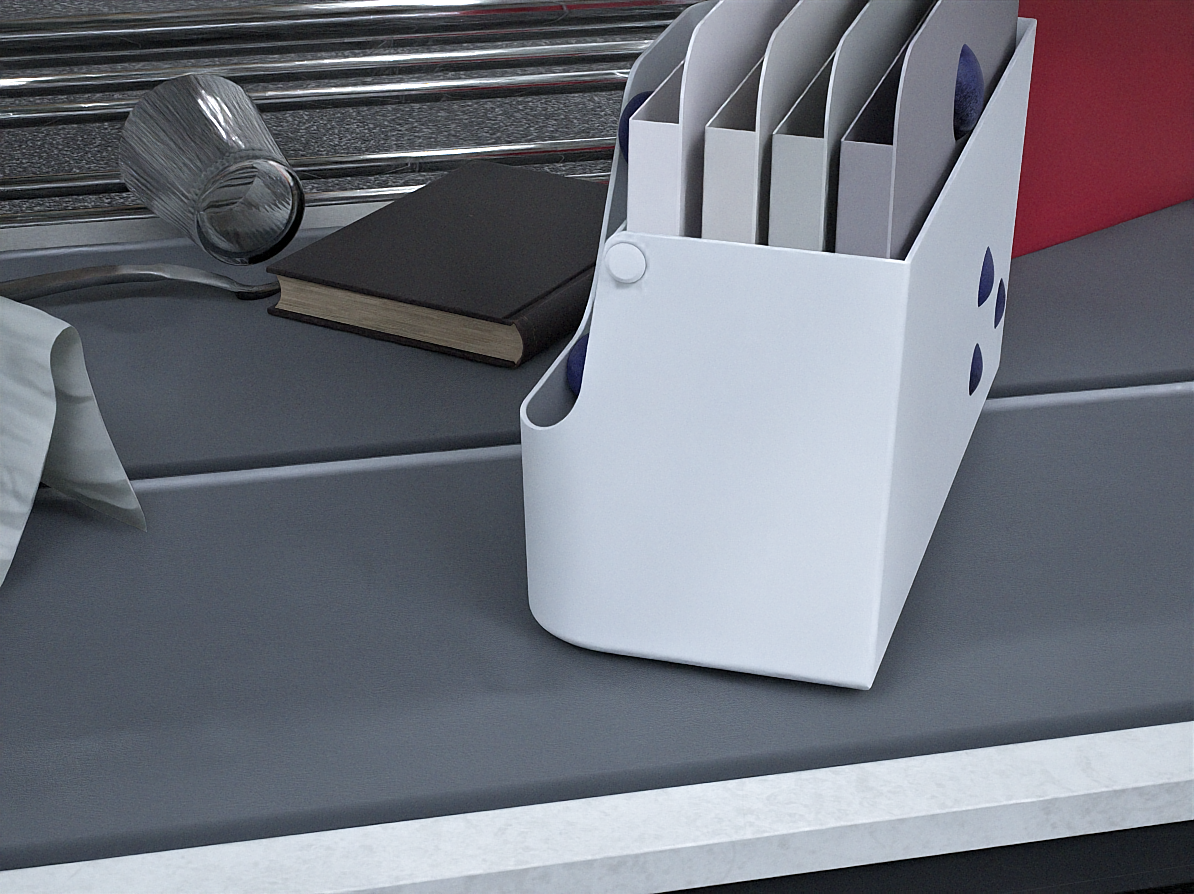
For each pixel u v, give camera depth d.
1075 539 1.158
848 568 1.006
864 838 0.961
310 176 1.859
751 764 0.989
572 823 0.953
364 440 1.234
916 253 0.965
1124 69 1.465
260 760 0.984
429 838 0.943
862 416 0.980
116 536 1.142
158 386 1.283
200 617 1.079
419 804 0.960
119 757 0.984
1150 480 1.212
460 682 1.038
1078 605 1.105
